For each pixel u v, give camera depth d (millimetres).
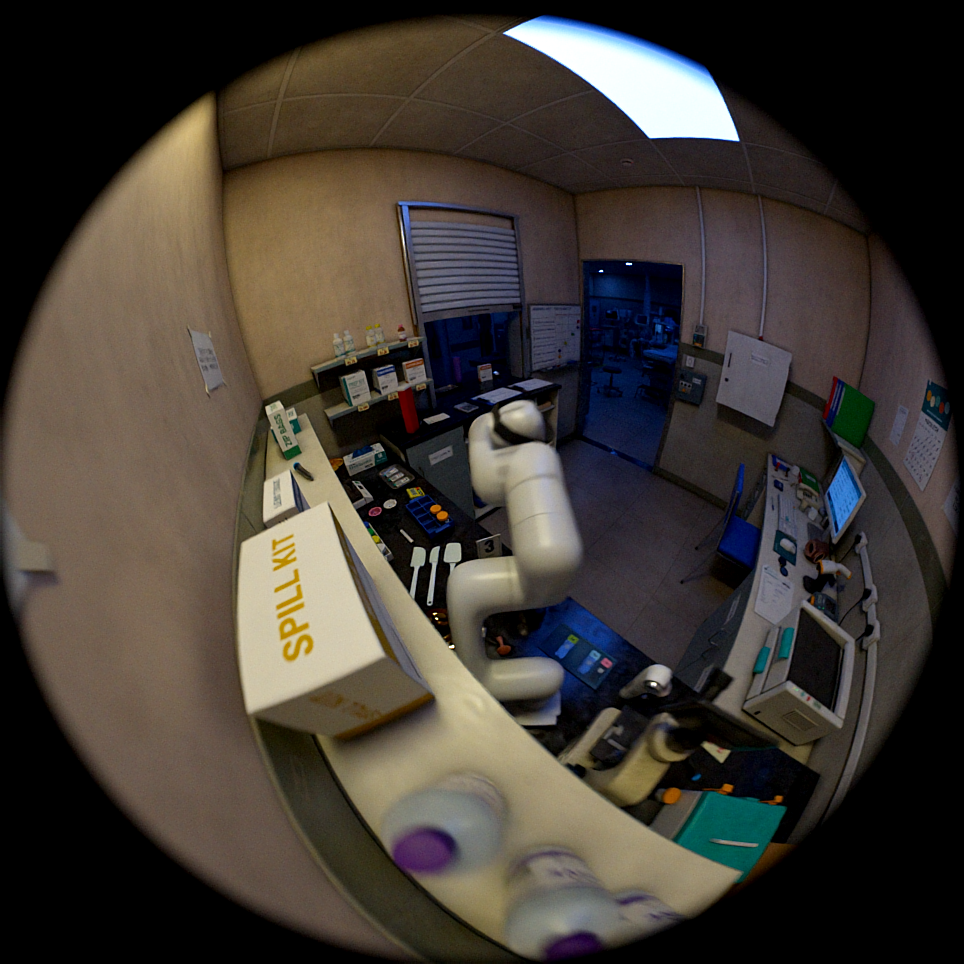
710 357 1583
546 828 113
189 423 266
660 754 197
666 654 1209
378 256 1160
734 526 1318
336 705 150
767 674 401
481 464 373
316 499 548
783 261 600
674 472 2372
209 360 401
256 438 732
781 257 593
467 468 1876
